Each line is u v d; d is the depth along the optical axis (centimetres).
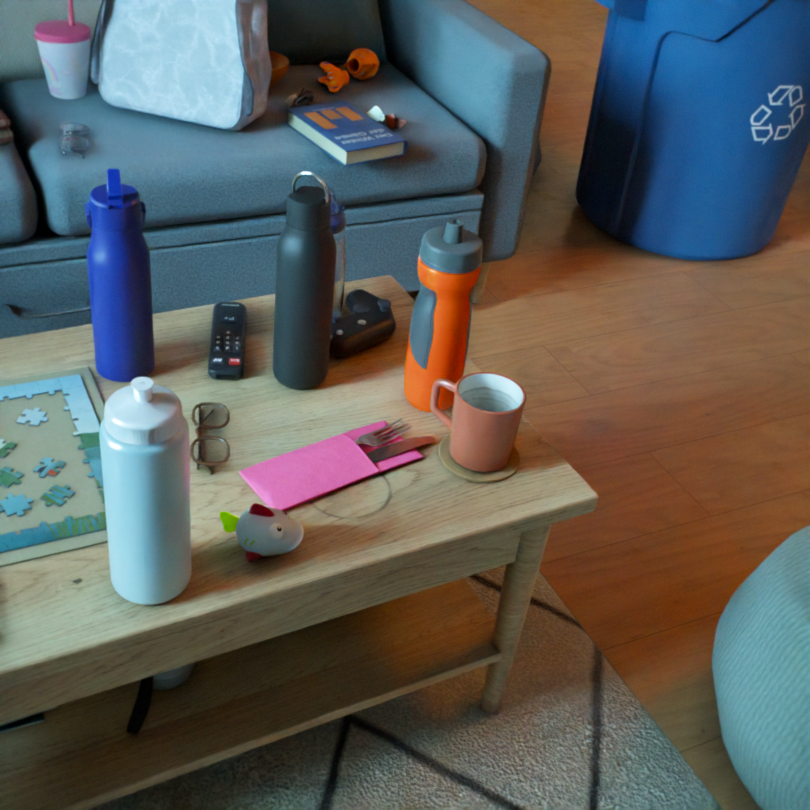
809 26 237.5
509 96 209.9
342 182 200.7
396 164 203.9
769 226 274.5
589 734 149.9
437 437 132.3
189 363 139.6
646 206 267.0
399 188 207.1
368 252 213.8
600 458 202.0
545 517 123.6
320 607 120.1
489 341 231.4
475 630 146.0
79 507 115.3
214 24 192.2
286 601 110.4
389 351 146.8
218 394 134.8
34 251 183.1
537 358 227.9
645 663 162.2
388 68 237.8
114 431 93.6
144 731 127.7
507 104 210.8
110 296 127.2
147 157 187.7
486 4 439.4
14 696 105.5
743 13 233.4
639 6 244.1
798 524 192.4
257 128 203.2
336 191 201.2
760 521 192.0
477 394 128.9
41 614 103.3
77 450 122.9
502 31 218.0
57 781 121.3
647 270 265.5
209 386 136.0
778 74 243.0
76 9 208.2
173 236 192.9
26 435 124.1
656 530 187.1
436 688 153.6
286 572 111.1
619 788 143.4
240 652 138.7
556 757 146.2
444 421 130.0
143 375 135.4
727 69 242.3
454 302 126.8
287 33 227.0
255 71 194.8
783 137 254.8
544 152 319.9
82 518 114.0
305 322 130.4
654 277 262.9
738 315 251.8
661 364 231.0
